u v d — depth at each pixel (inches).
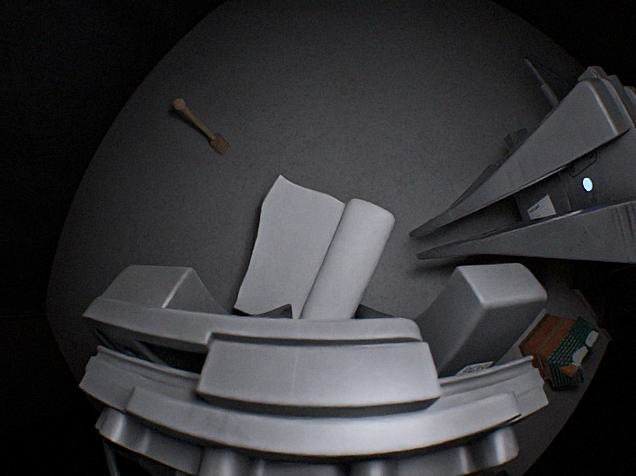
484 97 9.39
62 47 6.53
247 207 11.02
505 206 8.71
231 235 11.01
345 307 4.86
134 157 13.29
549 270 7.79
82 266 13.41
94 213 13.65
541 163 2.23
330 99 10.96
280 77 11.74
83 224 13.90
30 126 7.77
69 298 13.59
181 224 11.68
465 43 9.90
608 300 5.52
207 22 14.40
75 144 12.58
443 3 10.55
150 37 12.39
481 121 9.32
